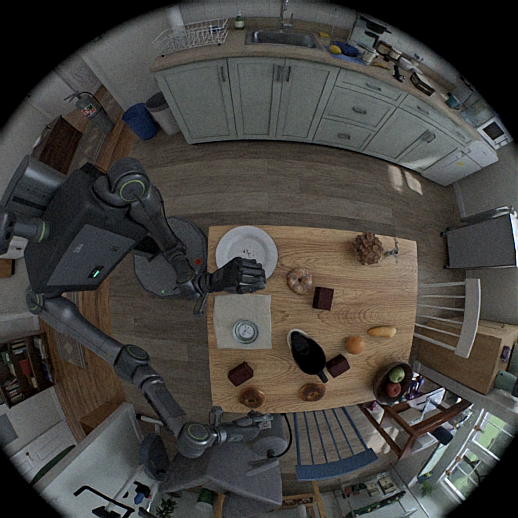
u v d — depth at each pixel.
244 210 1.342
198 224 1.349
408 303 0.606
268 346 0.617
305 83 0.628
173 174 1.335
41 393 1.198
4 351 0.733
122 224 0.421
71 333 0.392
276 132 1.124
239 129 1.095
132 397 1.413
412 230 1.325
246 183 1.333
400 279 0.603
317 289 0.587
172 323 1.378
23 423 0.708
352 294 0.608
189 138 1.149
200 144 1.322
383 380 0.611
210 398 1.398
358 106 0.719
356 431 0.682
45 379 1.316
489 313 0.964
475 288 0.472
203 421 1.410
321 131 1.058
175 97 0.705
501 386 0.404
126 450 1.101
